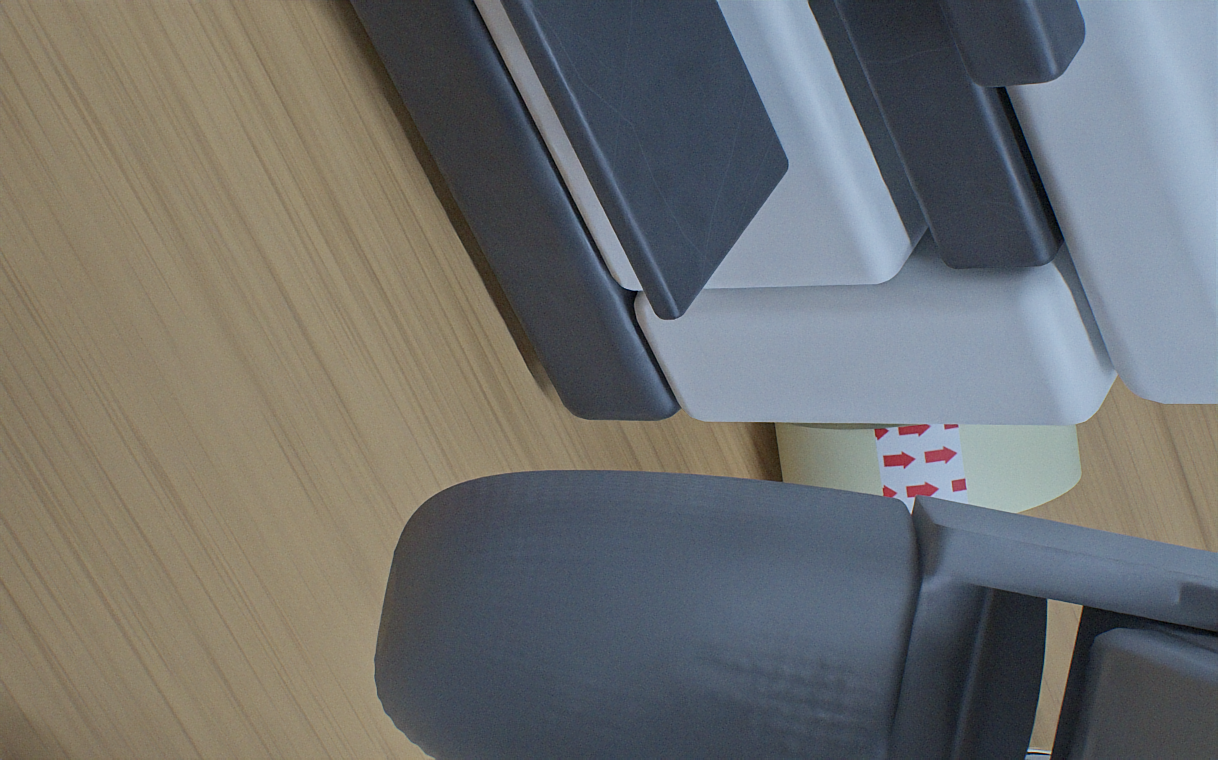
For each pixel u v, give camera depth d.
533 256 0.410
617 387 0.421
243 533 0.386
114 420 0.367
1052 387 0.372
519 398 0.436
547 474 0.164
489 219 0.409
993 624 0.167
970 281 0.371
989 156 0.353
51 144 0.358
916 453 0.458
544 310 0.417
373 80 0.409
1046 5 0.320
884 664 0.154
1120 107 0.337
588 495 0.160
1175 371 0.362
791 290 0.390
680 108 0.347
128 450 0.369
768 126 0.363
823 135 0.363
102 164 0.365
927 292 0.375
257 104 0.389
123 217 0.368
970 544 0.154
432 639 0.160
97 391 0.365
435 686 0.160
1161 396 0.368
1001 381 0.376
